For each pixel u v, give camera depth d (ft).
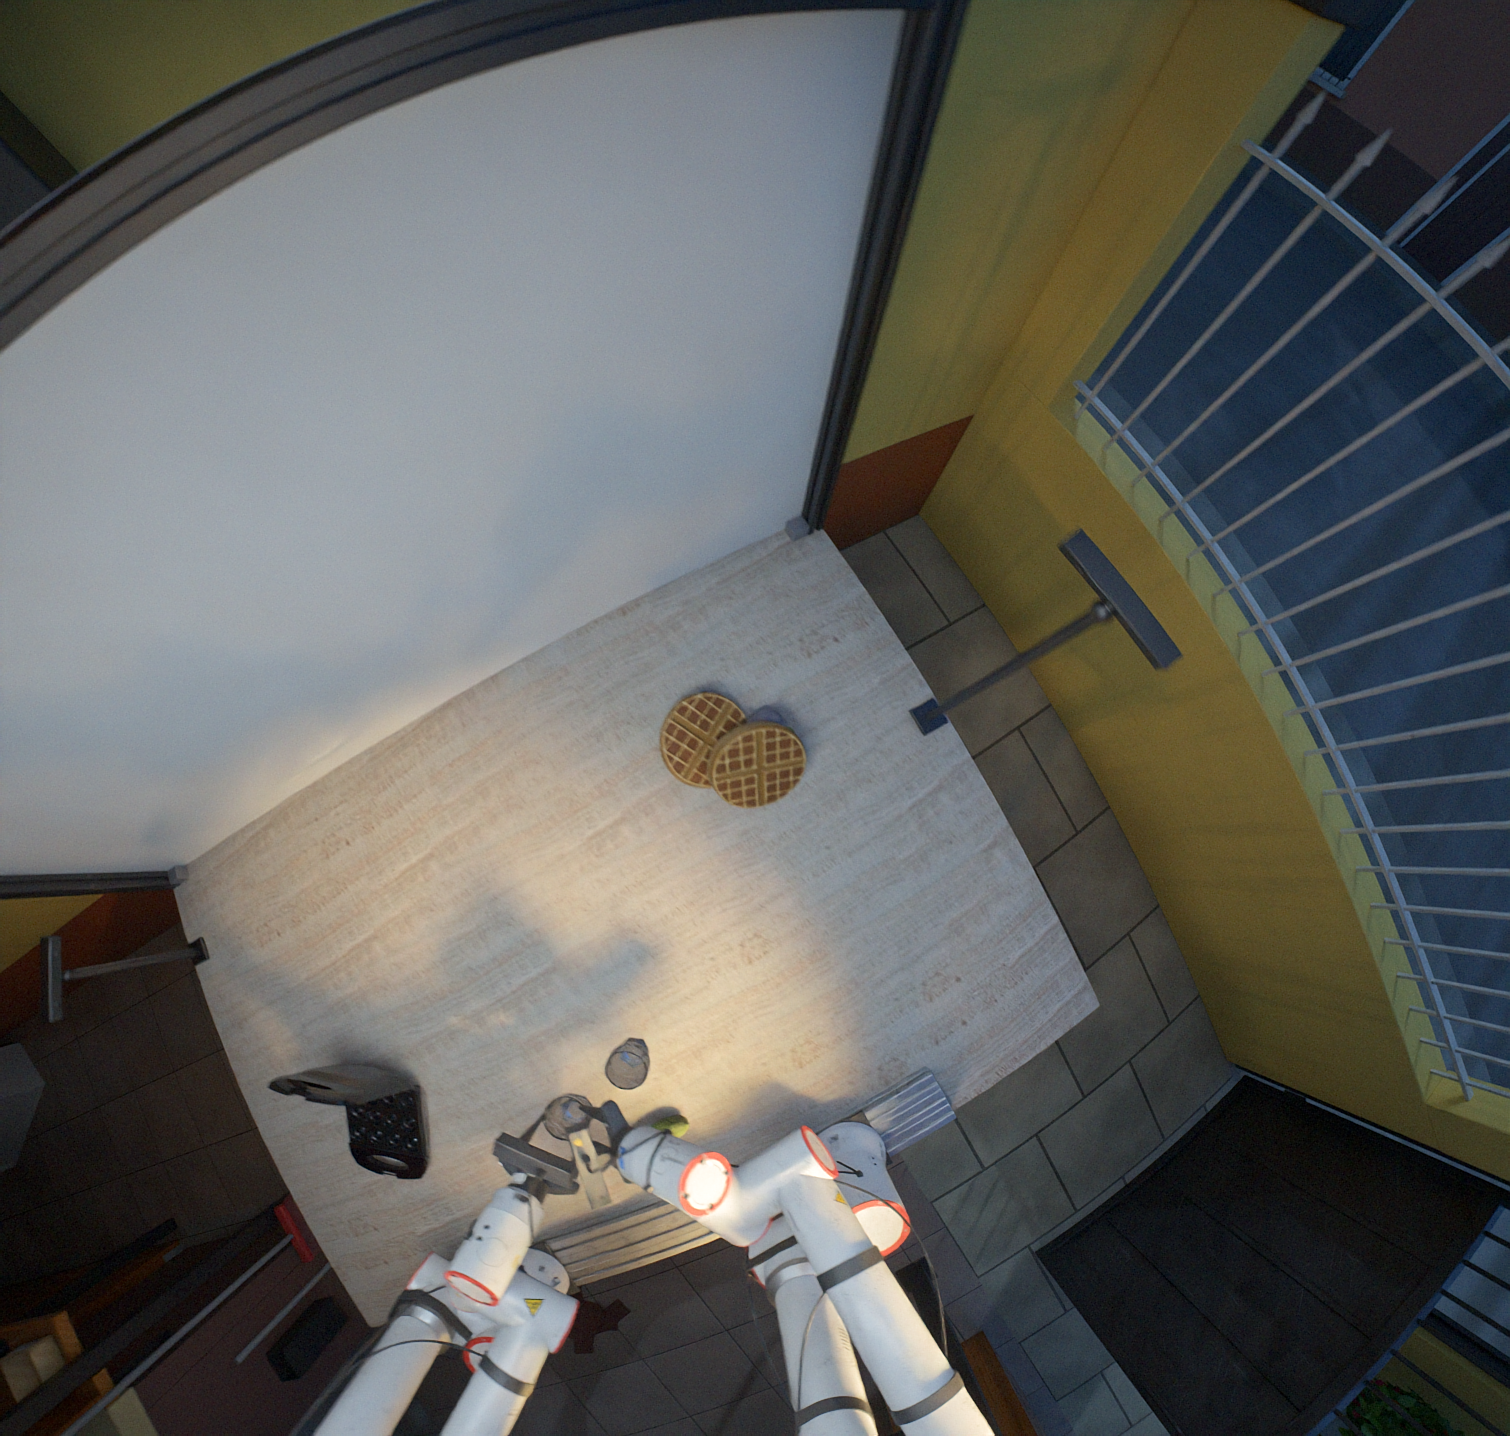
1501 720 1.672
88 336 0.663
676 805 3.206
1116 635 4.596
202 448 1.076
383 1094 2.352
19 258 0.438
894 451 4.855
